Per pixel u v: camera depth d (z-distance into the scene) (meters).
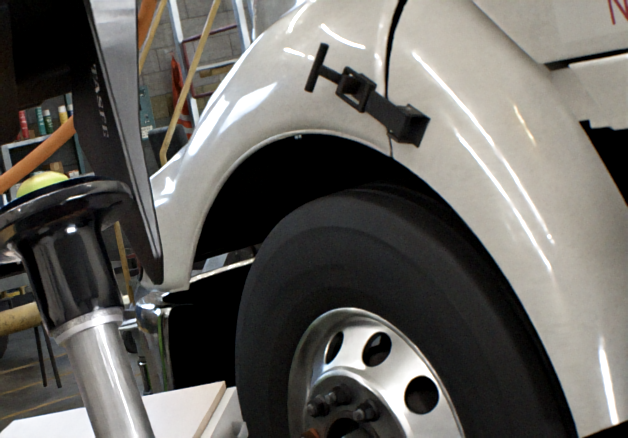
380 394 2.992
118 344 0.432
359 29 2.844
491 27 2.725
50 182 0.438
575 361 2.511
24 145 13.268
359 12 2.858
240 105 3.186
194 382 4.197
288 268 3.206
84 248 0.431
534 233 2.552
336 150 3.327
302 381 3.342
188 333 4.124
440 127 2.675
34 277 0.434
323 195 3.458
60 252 0.430
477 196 2.617
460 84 2.671
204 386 2.626
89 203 0.429
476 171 2.620
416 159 2.723
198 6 14.096
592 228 2.544
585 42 2.524
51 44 0.507
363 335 3.086
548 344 2.538
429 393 2.992
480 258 2.800
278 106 3.056
